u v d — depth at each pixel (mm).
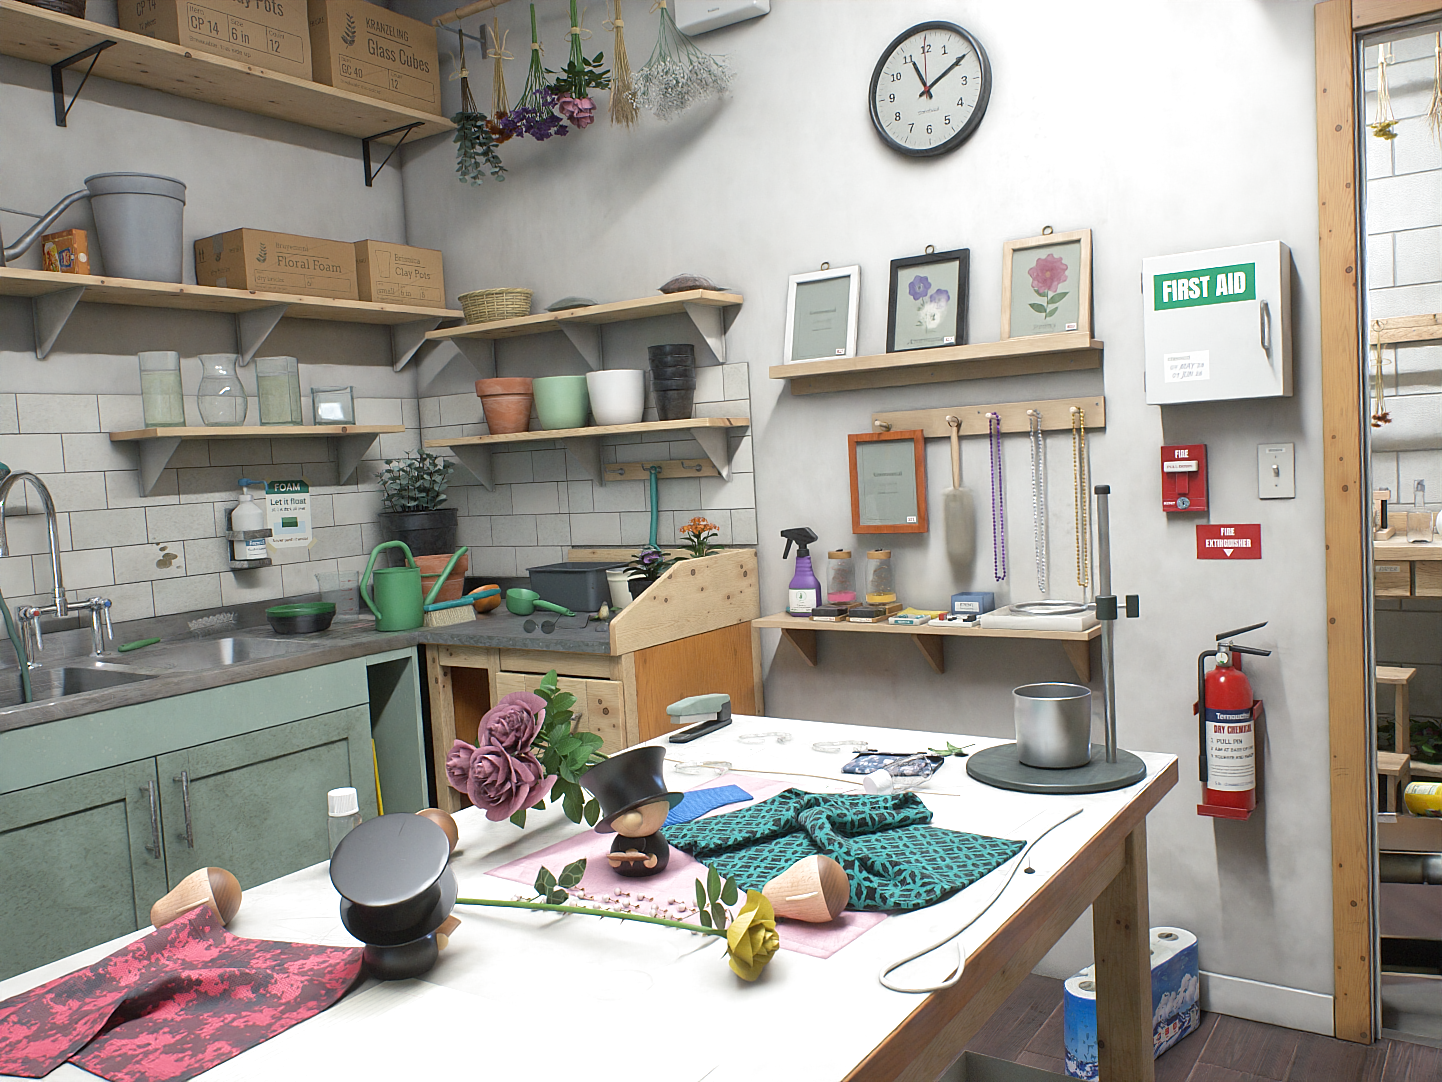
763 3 3050
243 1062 886
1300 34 2403
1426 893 2688
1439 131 3829
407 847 1018
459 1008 955
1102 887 1460
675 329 3343
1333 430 2421
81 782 2402
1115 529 2702
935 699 2994
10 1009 996
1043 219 2730
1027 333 2725
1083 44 2645
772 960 1014
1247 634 2564
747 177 3165
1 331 2881
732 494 3276
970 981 997
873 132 2949
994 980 1166
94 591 3056
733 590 3148
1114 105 2619
